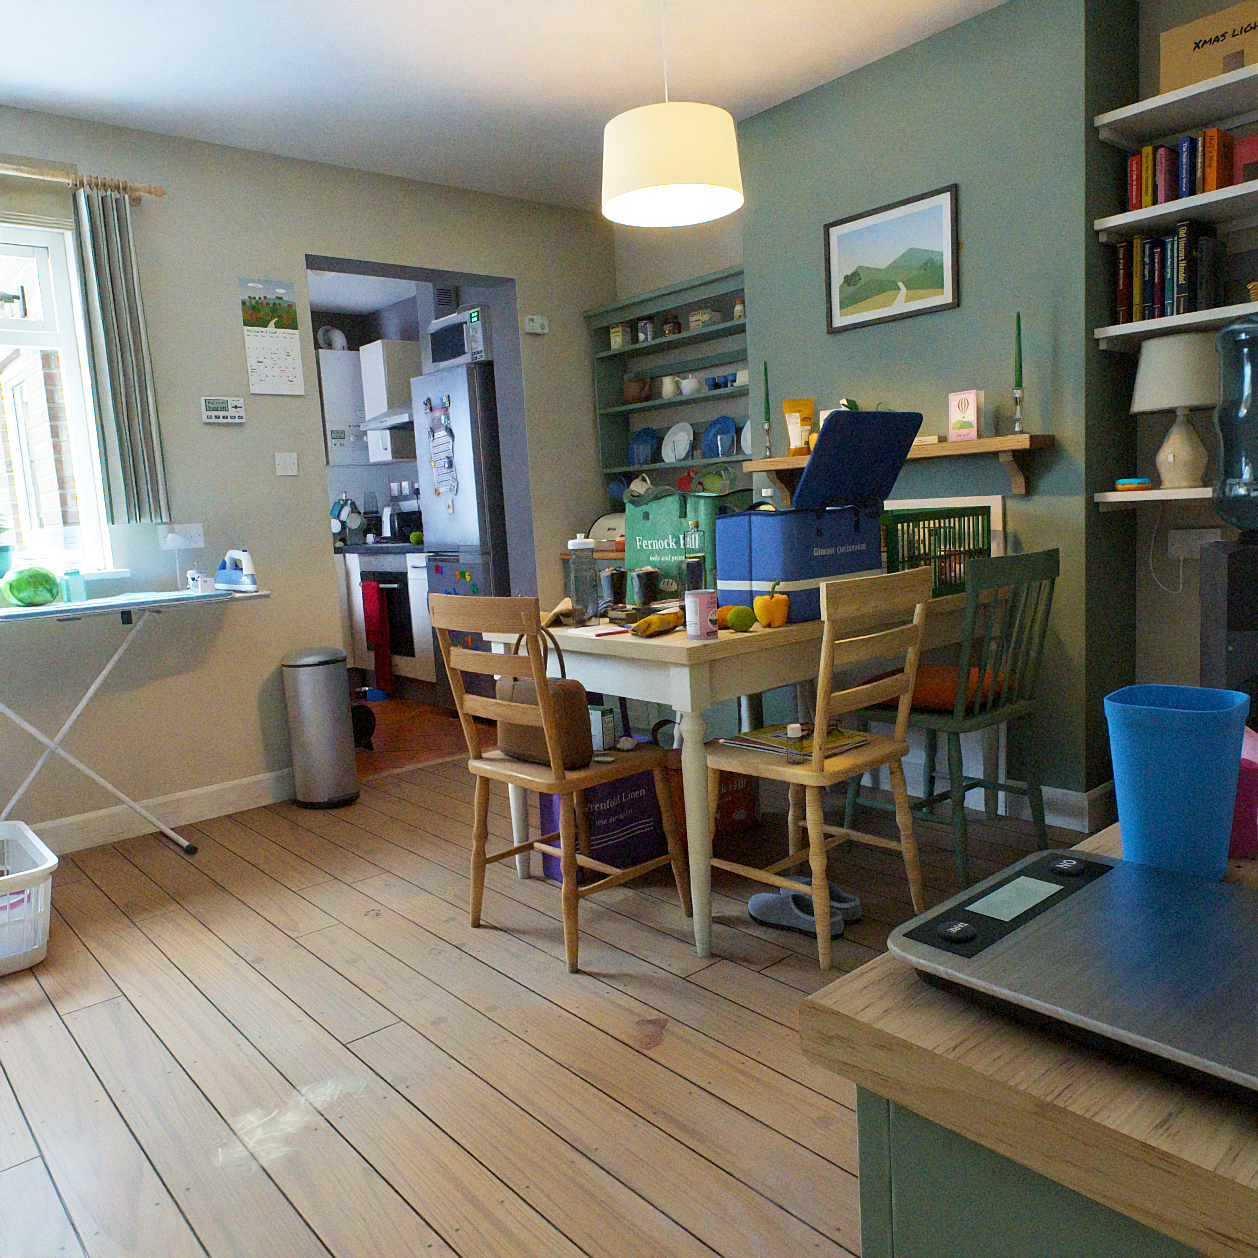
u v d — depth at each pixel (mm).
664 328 4381
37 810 3366
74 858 3357
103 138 3375
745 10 2858
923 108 3138
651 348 4524
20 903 2529
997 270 3024
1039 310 2942
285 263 3799
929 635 2890
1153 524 3110
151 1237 1532
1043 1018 398
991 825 3140
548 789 2297
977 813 3262
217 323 3651
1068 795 3052
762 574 2519
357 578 6102
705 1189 1564
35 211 3221
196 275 3594
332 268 4100
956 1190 404
